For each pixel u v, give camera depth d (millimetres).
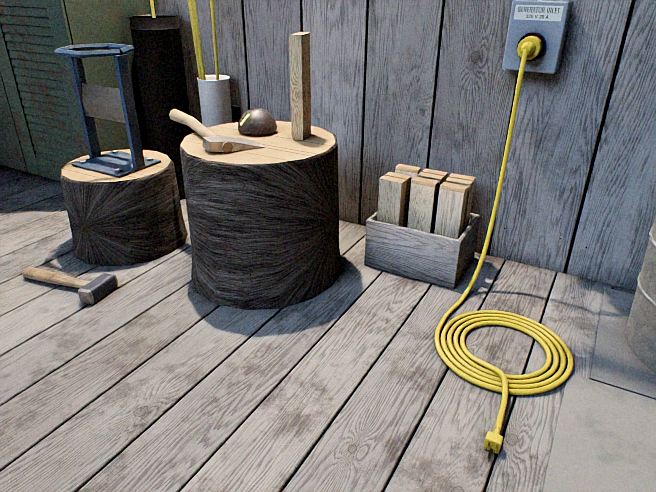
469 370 1051
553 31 1142
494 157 1389
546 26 1145
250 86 1680
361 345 1135
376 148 1550
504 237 1466
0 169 2133
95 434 910
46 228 1643
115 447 885
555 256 1417
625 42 1146
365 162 1588
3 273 1394
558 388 1022
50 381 1027
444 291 1335
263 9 1545
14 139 1864
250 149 1197
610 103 1207
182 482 825
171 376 1043
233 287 1244
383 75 1448
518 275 1410
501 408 948
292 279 1252
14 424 928
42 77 1651
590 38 1174
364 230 1650
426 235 1317
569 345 1142
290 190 1153
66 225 1664
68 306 1259
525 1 1146
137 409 963
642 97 1172
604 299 1298
